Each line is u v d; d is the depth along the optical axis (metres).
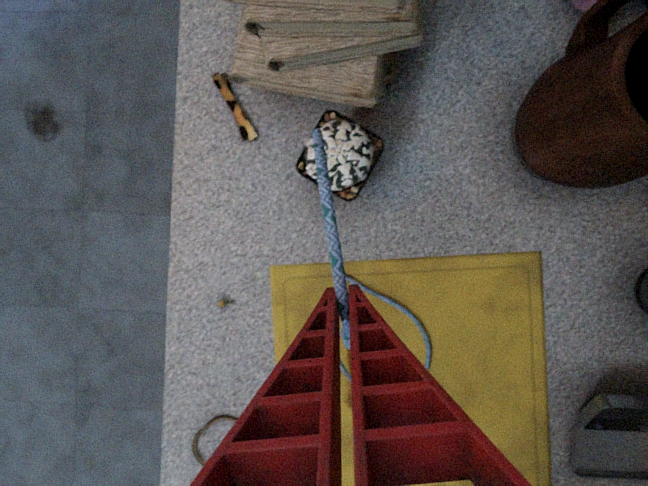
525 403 0.469
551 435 0.473
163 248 1.420
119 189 1.421
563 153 0.371
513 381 0.469
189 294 0.485
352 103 0.394
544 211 0.469
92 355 1.436
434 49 0.470
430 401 0.120
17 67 1.427
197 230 0.484
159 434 1.432
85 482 1.445
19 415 1.449
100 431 1.440
